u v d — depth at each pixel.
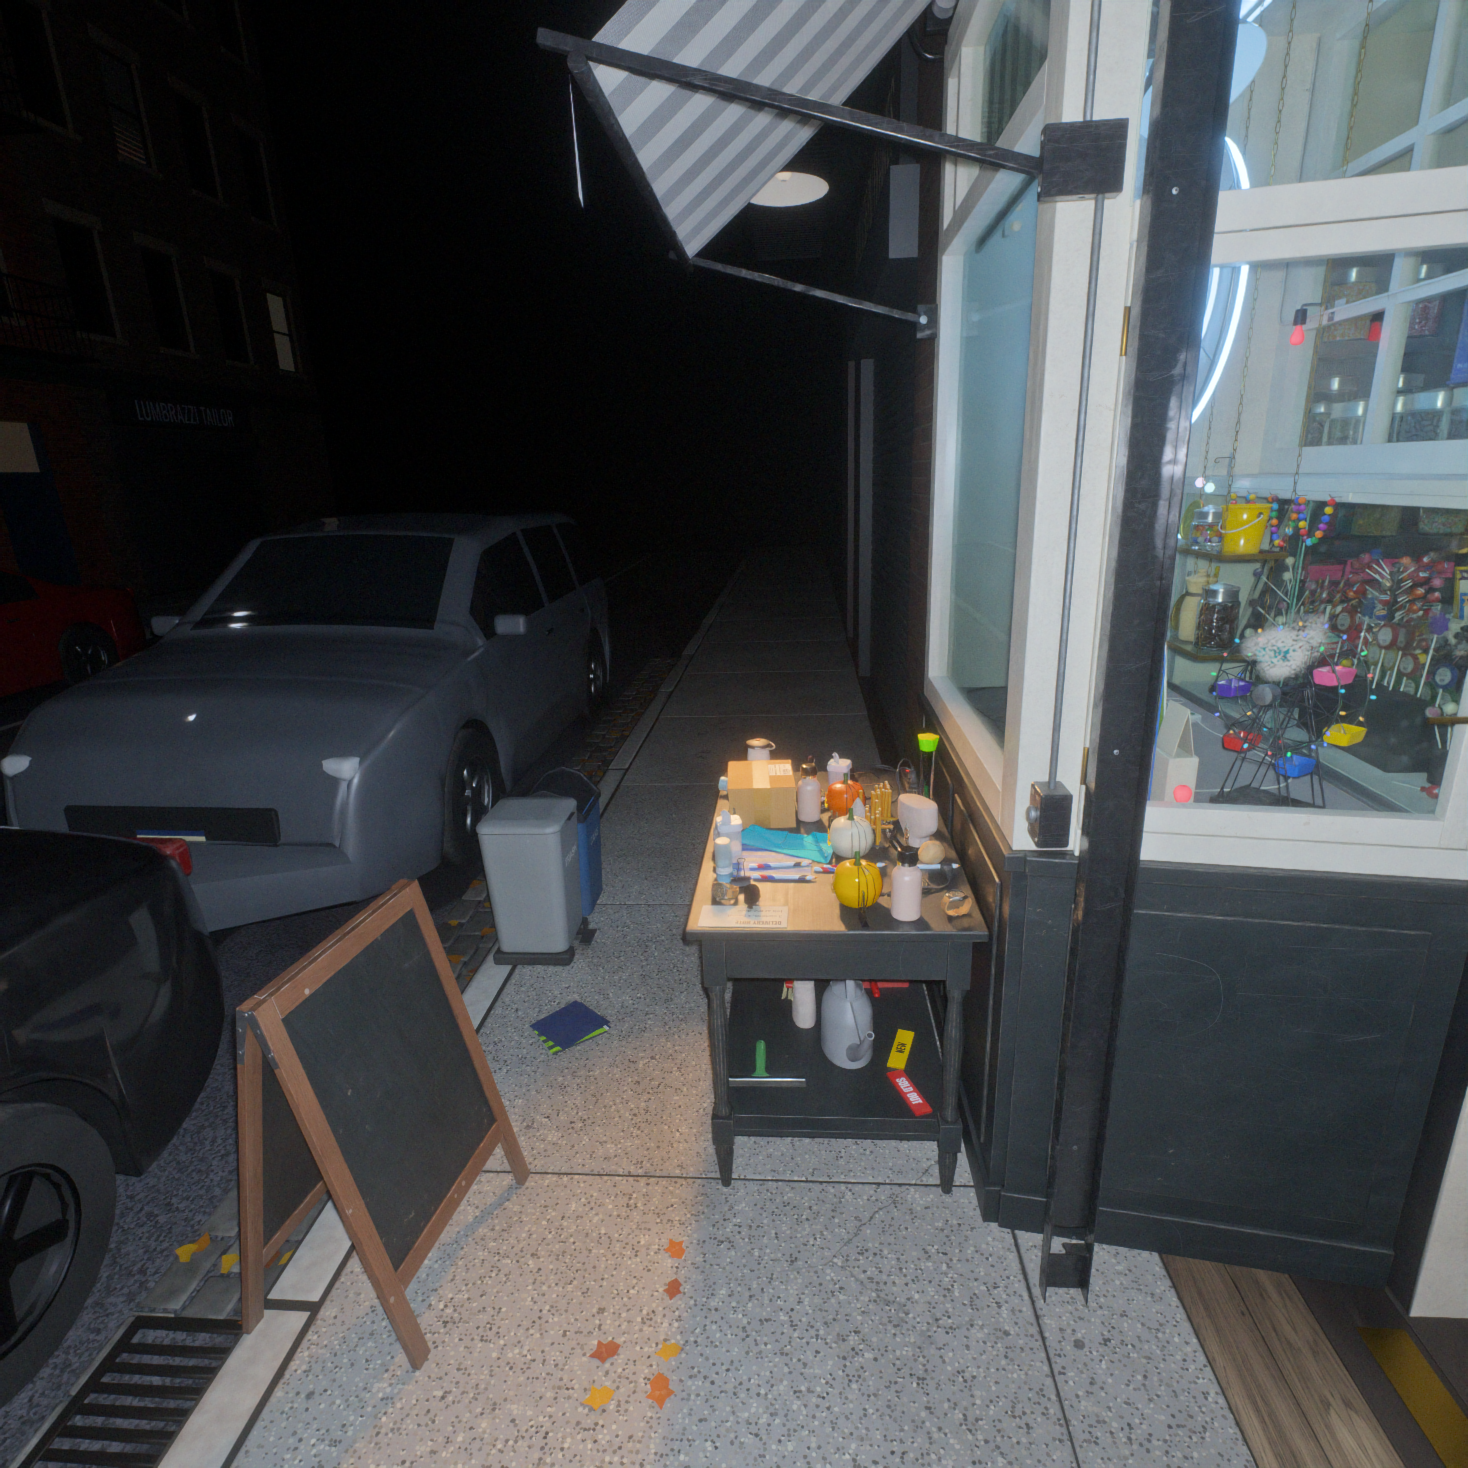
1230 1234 1.969
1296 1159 1.877
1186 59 1.242
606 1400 1.752
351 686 3.871
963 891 2.120
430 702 3.907
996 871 1.990
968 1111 2.349
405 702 3.804
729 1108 2.191
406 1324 1.817
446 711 4.025
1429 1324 1.839
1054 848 1.826
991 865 2.014
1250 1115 1.871
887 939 1.957
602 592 7.237
